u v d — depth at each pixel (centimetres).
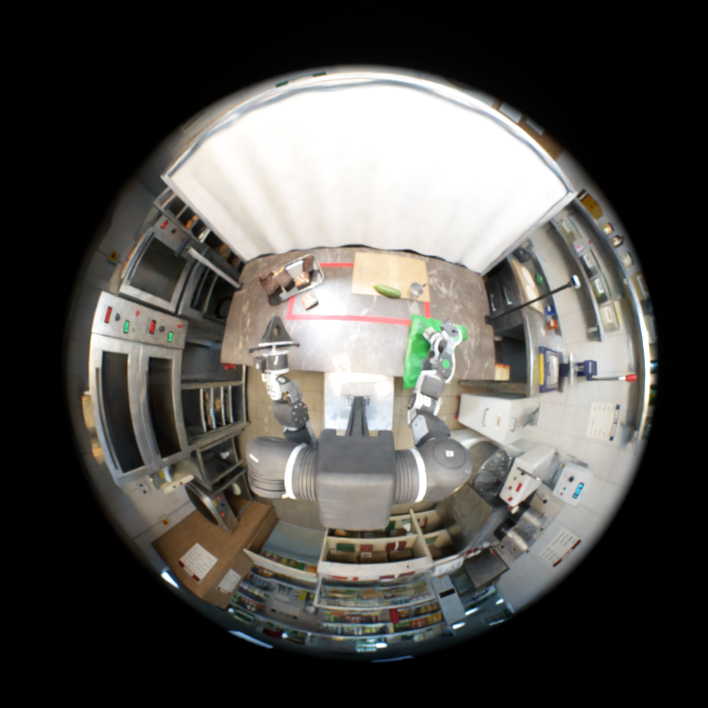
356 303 67.6
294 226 51.5
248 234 50.3
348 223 54.8
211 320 77.9
